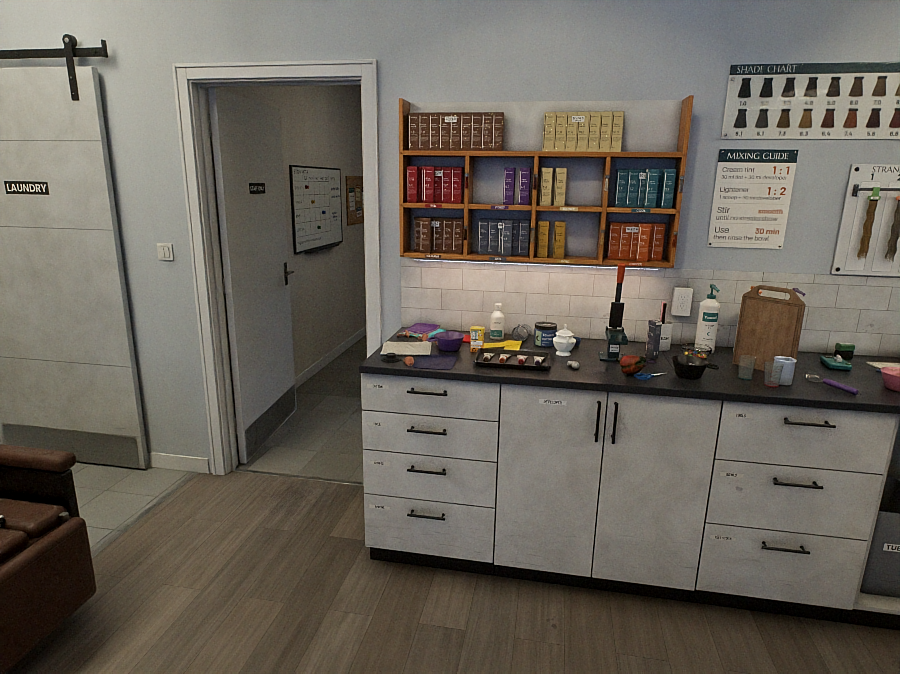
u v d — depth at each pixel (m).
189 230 2.873
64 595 1.982
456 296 2.718
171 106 2.750
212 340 3.024
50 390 3.230
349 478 3.207
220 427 3.150
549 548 2.277
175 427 3.212
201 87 2.764
